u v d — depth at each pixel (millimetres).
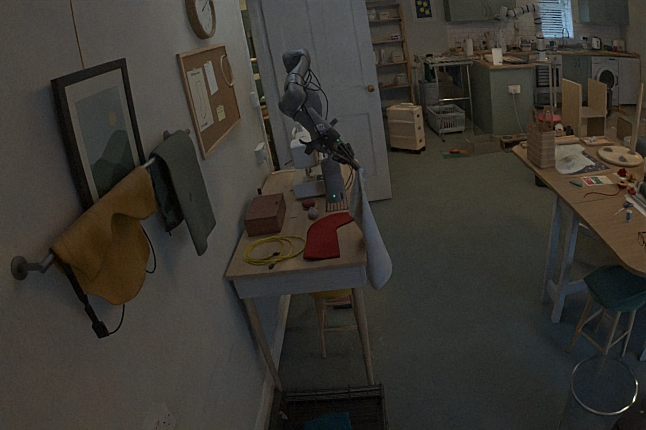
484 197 3285
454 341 1960
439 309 2204
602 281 1435
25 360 516
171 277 1134
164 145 1018
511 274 2331
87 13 774
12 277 528
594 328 1751
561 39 5387
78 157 714
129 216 796
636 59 4782
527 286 2196
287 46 3002
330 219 1788
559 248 2441
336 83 3128
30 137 604
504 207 3074
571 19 5215
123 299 770
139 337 906
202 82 1530
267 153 2320
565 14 5212
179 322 1134
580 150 2019
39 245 611
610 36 5217
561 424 1263
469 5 5044
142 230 906
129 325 874
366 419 1623
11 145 551
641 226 1267
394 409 1661
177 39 1321
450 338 1985
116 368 782
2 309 490
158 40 1169
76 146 706
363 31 2912
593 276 1478
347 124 3281
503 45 4824
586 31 5253
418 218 3172
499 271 2384
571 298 2002
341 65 3058
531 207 2991
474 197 3317
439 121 5118
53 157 673
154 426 817
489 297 2196
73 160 701
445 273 2486
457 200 3323
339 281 1537
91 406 659
